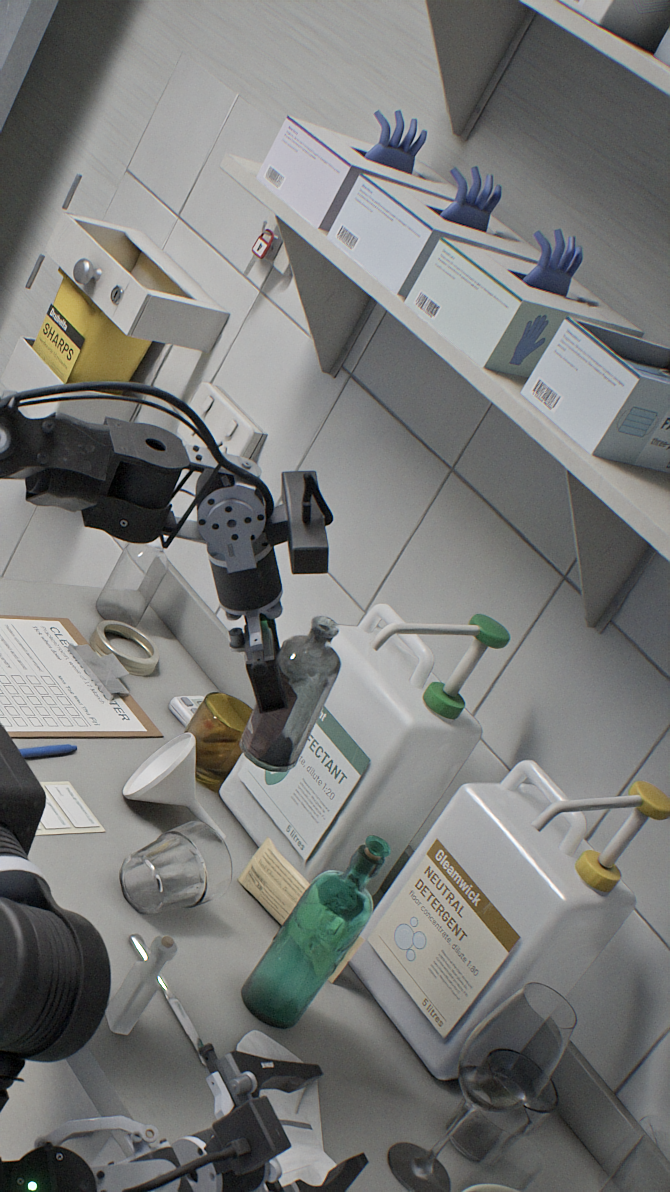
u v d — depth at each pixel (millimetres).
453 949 1774
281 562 2216
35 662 2130
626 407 1574
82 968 1181
